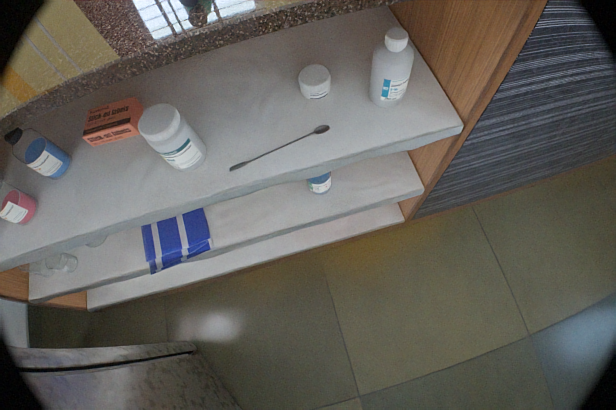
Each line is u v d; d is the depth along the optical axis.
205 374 0.844
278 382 0.911
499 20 0.342
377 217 0.990
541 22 0.305
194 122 0.553
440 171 0.656
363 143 0.500
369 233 1.012
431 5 0.476
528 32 0.318
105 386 0.484
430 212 0.965
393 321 0.949
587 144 0.781
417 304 0.961
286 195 0.776
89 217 0.498
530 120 0.539
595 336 0.848
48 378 0.380
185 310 1.022
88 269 0.749
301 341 0.952
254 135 0.528
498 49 0.363
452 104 0.518
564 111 0.540
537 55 0.362
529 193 1.062
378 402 0.863
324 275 1.025
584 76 0.434
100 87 0.233
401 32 0.412
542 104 0.491
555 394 0.802
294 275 1.034
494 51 0.372
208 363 0.949
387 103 0.509
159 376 0.652
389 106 0.516
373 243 1.050
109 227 0.487
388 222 0.980
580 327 0.868
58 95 0.224
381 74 0.456
